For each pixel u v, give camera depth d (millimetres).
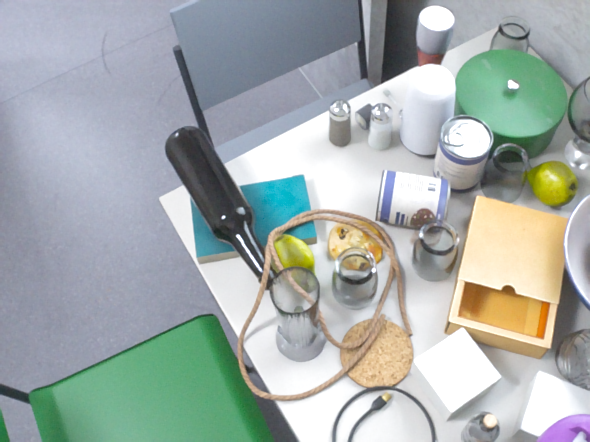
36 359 1708
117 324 1749
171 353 1243
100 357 1706
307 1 1312
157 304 1773
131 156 2010
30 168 2004
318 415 886
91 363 1699
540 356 896
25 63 2219
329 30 1389
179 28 1214
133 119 2079
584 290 915
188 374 1222
